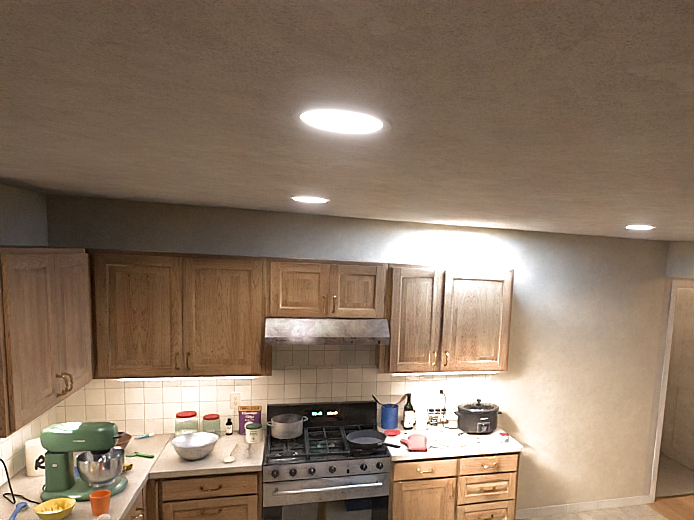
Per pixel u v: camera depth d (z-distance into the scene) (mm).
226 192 2406
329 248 3596
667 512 4623
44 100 958
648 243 4405
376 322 3406
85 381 2801
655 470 4751
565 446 4423
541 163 1304
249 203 2933
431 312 3550
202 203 3108
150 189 2454
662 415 4690
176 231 3290
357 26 575
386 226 3697
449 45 613
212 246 3366
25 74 810
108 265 2924
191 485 2928
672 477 5411
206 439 3177
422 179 1680
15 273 2079
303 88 805
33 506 2418
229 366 3190
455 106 857
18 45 688
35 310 2238
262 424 3609
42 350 2307
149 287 2997
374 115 922
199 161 1559
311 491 3071
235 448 3241
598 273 4292
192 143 1288
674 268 4399
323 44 630
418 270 3477
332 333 3251
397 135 1085
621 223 2937
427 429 3790
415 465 3336
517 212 2619
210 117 1018
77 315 2685
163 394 3388
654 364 4598
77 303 2683
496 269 3673
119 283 2948
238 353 3197
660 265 4474
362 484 3227
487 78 717
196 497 2945
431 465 3371
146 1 543
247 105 918
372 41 613
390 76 730
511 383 4180
